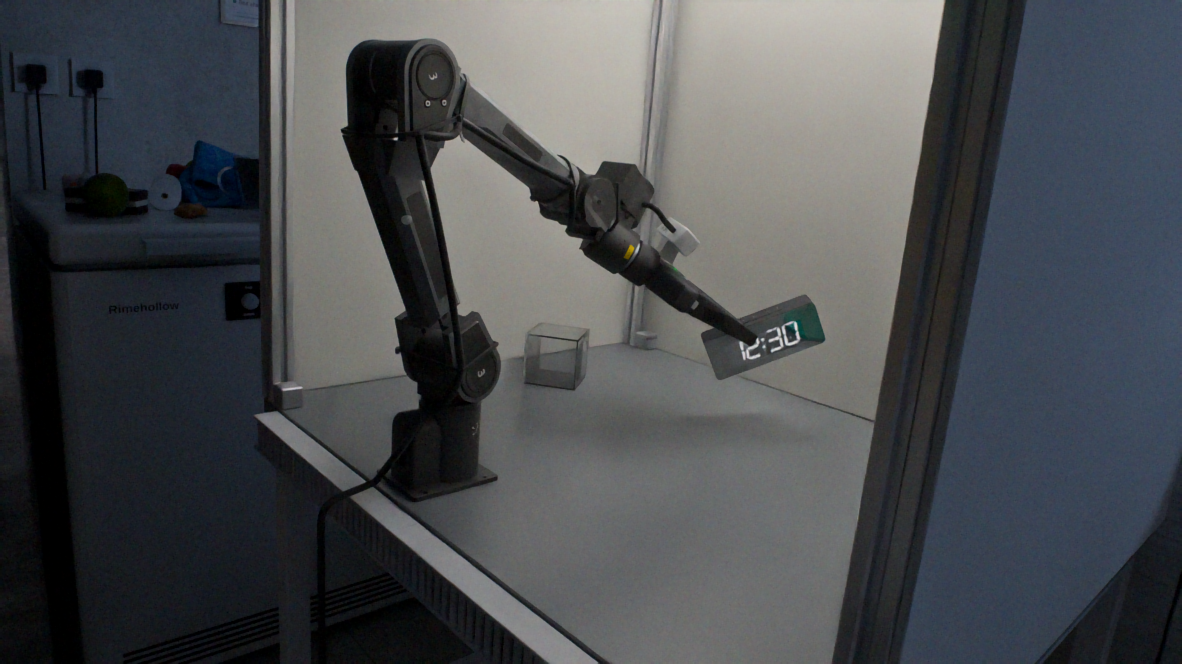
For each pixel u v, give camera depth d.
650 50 1.336
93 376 1.282
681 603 0.637
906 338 0.371
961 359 0.354
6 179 1.137
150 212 1.426
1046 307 0.419
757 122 1.227
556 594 0.635
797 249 1.196
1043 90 0.351
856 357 1.140
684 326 1.379
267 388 1.007
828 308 1.167
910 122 1.048
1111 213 0.465
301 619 1.078
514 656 0.587
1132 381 0.602
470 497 0.790
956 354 0.354
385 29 1.018
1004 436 0.419
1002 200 0.346
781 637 0.603
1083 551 0.618
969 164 0.342
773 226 1.224
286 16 0.903
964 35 0.340
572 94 1.248
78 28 1.726
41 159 1.714
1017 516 0.470
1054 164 0.381
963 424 0.374
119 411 1.320
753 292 1.264
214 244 1.326
